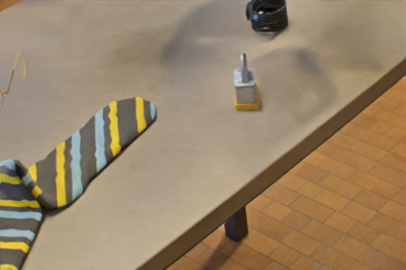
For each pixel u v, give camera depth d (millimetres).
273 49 966
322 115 831
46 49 1042
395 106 2151
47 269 680
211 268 1708
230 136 819
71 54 1020
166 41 1018
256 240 1766
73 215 740
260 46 976
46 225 732
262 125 829
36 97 937
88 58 1005
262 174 765
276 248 1736
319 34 985
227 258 1729
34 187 733
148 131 845
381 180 1889
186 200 739
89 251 694
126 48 1015
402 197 1826
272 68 927
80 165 793
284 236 1766
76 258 688
